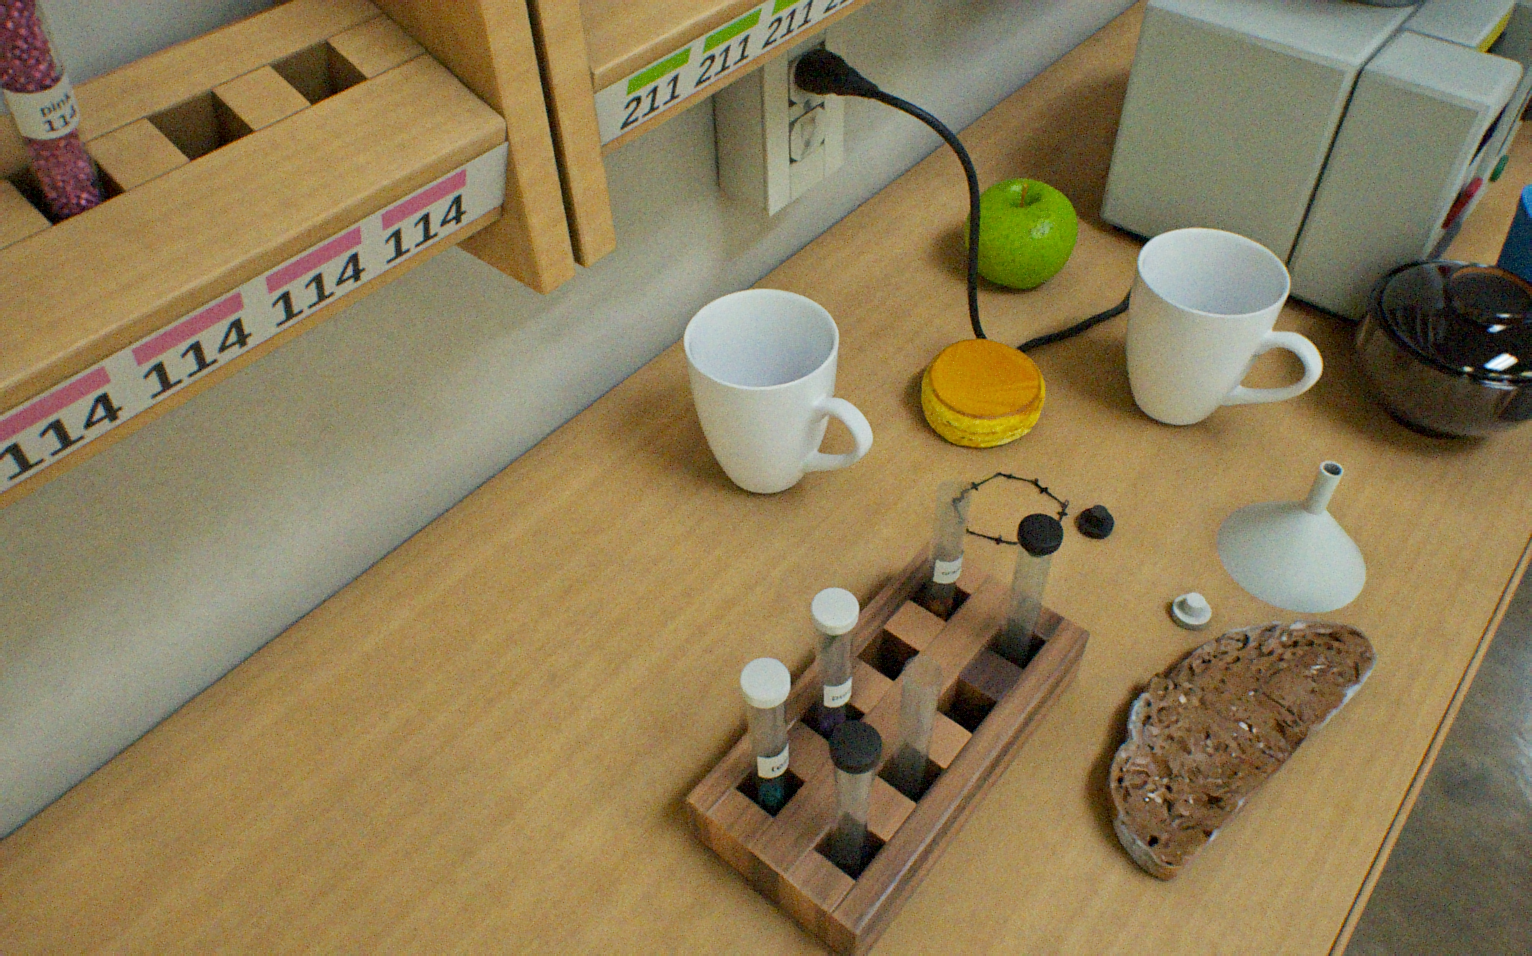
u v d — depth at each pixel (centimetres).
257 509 55.7
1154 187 79.2
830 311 78.5
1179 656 58.5
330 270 35.5
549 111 39.3
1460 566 62.3
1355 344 69.0
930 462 68.3
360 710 57.1
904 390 72.8
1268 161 72.7
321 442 56.9
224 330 33.6
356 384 56.9
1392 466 67.5
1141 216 81.3
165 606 54.1
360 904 50.2
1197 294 69.7
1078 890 50.1
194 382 34.3
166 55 35.1
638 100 42.8
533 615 61.0
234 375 51.2
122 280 30.9
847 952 46.8
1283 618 60.1
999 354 70.5
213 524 54.0
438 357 60.5
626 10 41.4
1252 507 64.2
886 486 67.0
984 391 68.4
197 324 32.5
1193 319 62.0
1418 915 138.6
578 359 69.7
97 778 54.7
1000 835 52.0
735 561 63.3
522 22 36.1
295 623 61.3
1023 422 67.8
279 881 51.0
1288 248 75.5
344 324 54.6
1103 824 52.2
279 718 56.8
